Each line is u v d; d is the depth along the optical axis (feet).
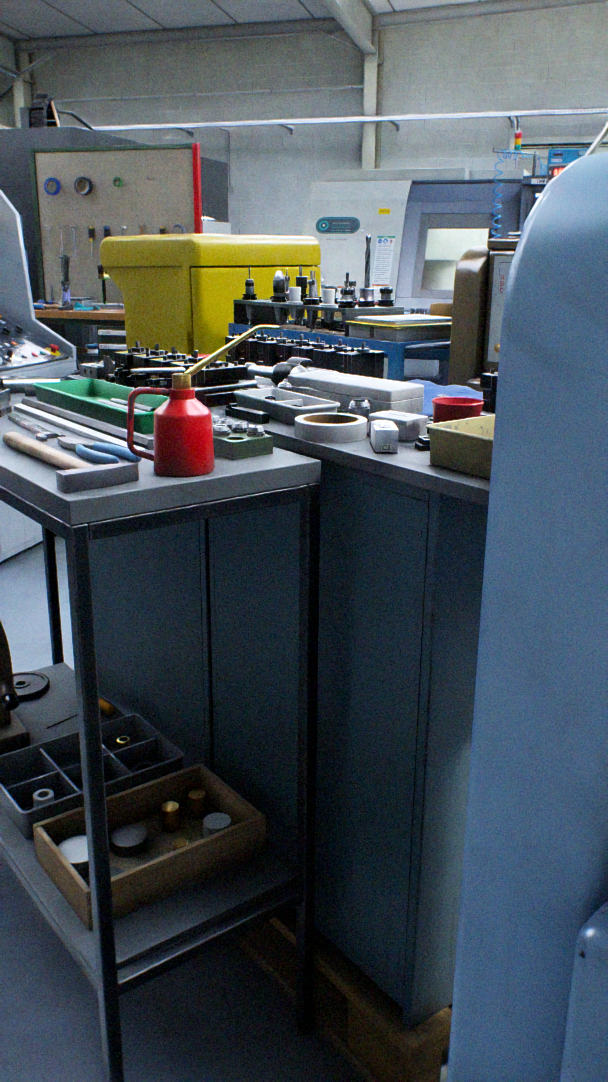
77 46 47.612
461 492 3.452
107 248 13.863
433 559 3.669
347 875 4.575
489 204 23.524
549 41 42.013
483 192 23.719
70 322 19.278
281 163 47.356
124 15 44.106
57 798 5.317
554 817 1.953
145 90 48.488
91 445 4.125
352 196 24.575
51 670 6.953
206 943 4.304
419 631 3.813
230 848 4.701
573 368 1.706
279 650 4.719
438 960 4.373
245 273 13.343
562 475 1.769
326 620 4.336
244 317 12.584
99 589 6.506
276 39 45.703
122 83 48.767
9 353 11.606
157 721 6.100
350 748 4.362
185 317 13.057
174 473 3.681
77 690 3.598
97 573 6.485
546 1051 2.108
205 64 47.134
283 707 4.785
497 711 2.000
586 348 1.680
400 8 42.022
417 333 10.194
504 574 1.911
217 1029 4.961
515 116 41.903
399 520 3.793
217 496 3.719
